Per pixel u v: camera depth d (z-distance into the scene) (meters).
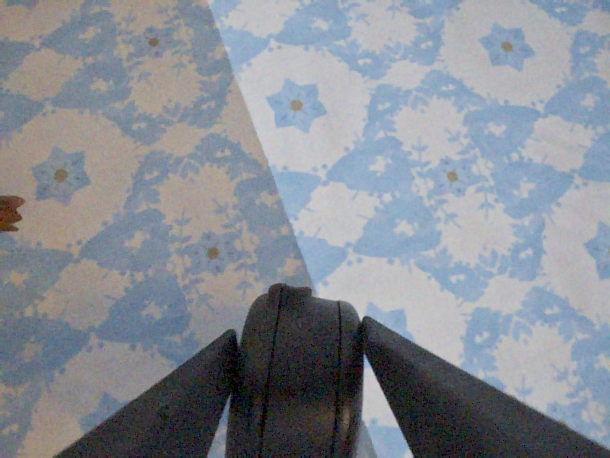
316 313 0.138
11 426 0.237
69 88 0.293
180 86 0.295
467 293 0.261
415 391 0.078
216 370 0.110
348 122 0.290
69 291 0.257
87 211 0.270
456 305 0.259
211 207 0.273
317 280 0.262
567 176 0.283
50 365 0.246
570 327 0.257
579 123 0.293
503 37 0.311
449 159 0.284
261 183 0.277
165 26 0.308
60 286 0.258
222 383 0.115
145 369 0.247
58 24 0.307
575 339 0.255
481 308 0.259
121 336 0.251
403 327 0.255
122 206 0.272
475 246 0.269
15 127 0.285
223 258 0.264
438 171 0.282
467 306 0.259
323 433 0.117
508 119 0.293
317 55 0.303
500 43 0.309
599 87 0.301
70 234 0.266
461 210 0.275
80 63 0.299
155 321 0.254
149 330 0.252
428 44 0.308
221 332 0.253
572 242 0.271
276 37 0.307
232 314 0.256
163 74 0.297
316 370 0.122
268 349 0.124
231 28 0.308
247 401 0.118
